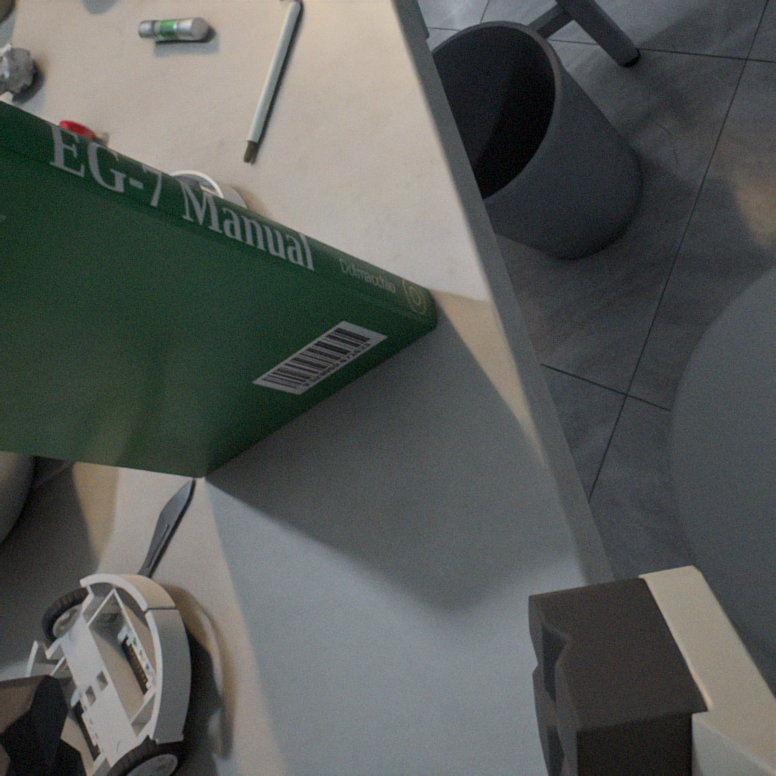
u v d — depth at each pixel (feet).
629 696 0.227
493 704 1.141
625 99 4.338
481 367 1.290
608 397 3.957
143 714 1.357
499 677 1.147
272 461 1.452
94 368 1.166
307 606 1.336
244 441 1.457
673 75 4.234
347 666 1.271
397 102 1.526
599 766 0.222
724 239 3.876
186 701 1.349
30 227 0.928
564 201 3.682
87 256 0.990
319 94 1.637
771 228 3.779
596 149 3.709
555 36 4.670
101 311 1.075
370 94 1.566
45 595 1.656
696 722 0.218
